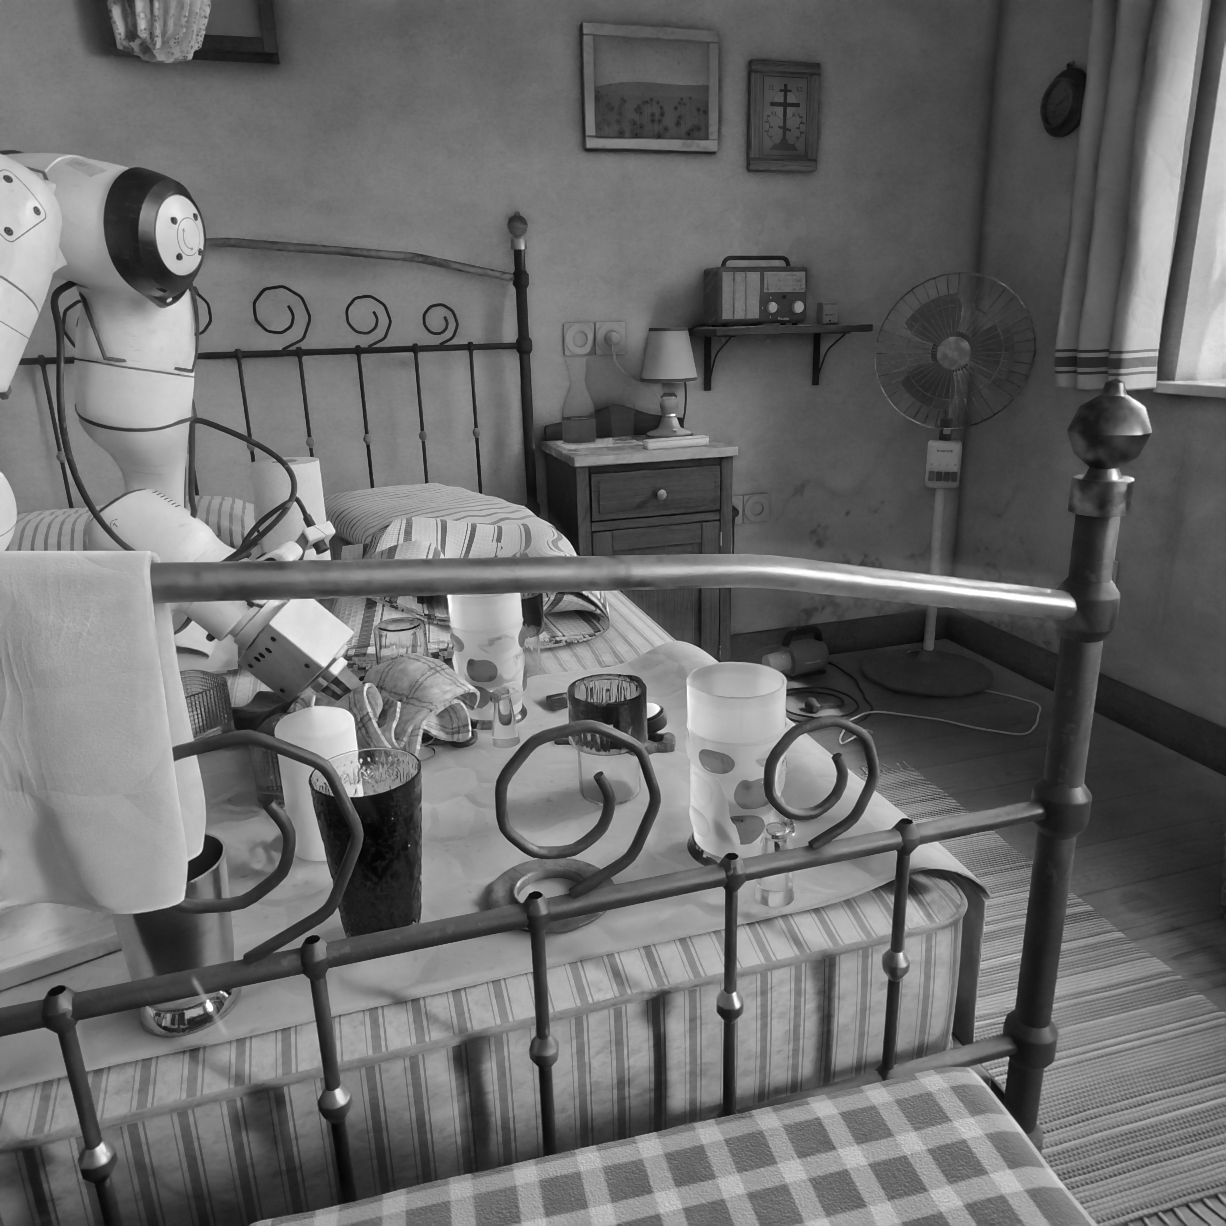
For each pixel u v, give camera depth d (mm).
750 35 2406
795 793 933
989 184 2699
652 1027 709
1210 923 1652
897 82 2555
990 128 2670
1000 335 2437
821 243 2617
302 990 692
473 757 1057
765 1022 741
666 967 721
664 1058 721
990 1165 425
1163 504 2252
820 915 774
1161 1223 1114
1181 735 2266
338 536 2069
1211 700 2185
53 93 2010
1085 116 2122
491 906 775
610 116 2340
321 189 2212
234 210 2171
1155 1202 1135
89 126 2045
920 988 782
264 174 2169
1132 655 2392
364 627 1361
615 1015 697
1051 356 2544
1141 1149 1206
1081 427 628
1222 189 2076
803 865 652
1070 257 2203
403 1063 653
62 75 2006
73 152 2049
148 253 816
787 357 2681
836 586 595
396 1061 651
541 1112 653
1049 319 2536
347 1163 612
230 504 2076
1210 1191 1147
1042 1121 1252
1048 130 2446
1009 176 2619
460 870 839
